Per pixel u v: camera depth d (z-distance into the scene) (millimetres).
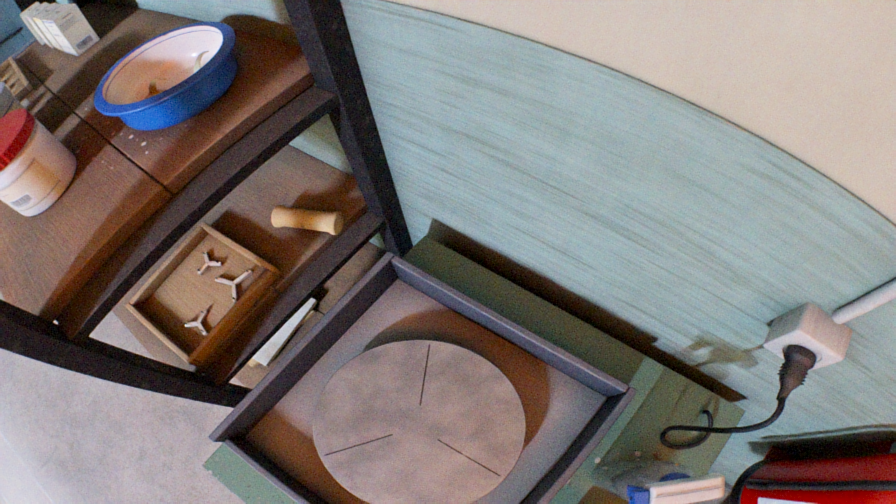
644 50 246
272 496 525
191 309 635
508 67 328
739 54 204
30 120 327
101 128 435
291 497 482
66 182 388
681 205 345
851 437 439
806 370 319
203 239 693
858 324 296
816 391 422
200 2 484
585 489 510
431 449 510
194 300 642
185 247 665
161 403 1362
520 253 619
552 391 573
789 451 591
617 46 256
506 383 543
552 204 467
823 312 319
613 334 667
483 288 653
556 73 306
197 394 565
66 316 346
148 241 378
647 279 476
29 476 1193
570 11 251
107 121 440
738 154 264
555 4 253
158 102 356
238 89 435
